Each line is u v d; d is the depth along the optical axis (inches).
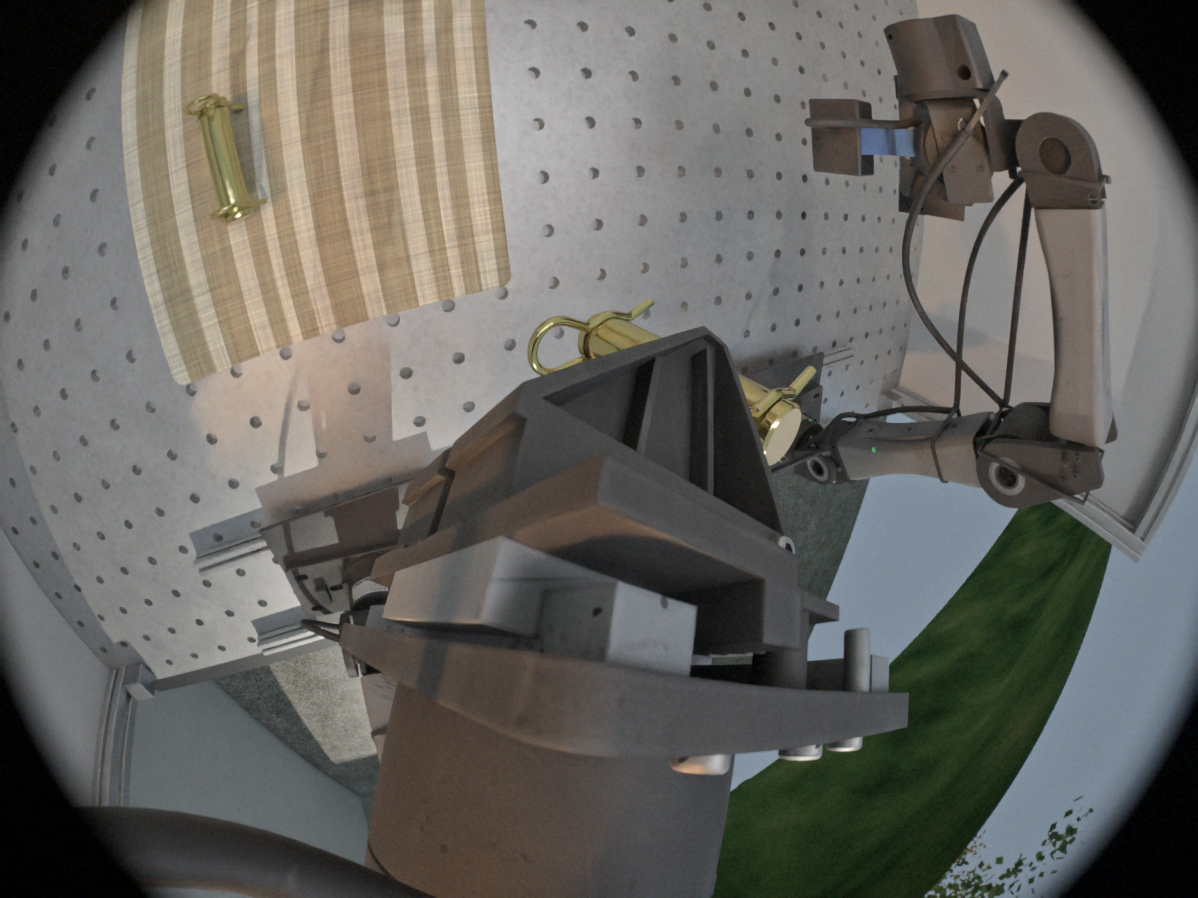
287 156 10.11
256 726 51.38
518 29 11.29
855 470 19.11
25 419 7.20
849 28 16.09
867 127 9.80
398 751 2.04
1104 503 17.84
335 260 12.54
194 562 13.17
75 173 5.58
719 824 2.05
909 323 30.43
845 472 19.81
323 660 54.41
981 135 7.37
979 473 12.12
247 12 6.56
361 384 14.90
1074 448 8.30
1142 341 13.29
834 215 21.73
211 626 15.12
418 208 13.09
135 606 12.54
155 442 11.34
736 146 17.23
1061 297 7.28
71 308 7.53
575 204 15.58
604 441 2.58
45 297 6.56
